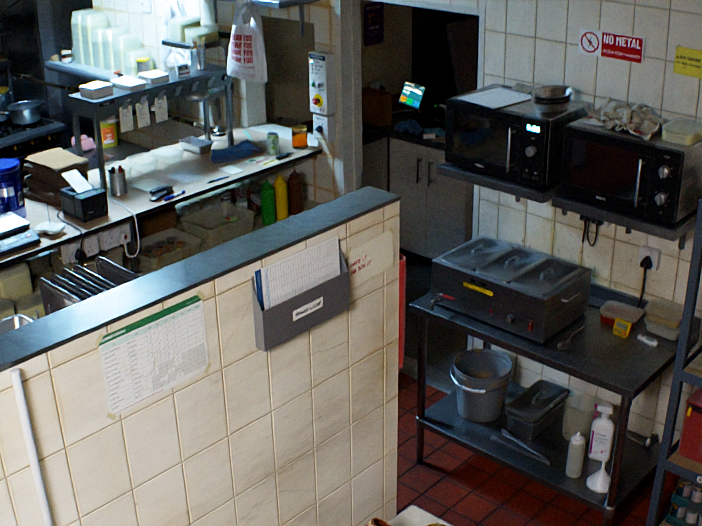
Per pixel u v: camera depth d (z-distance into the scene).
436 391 5.038
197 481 2.363
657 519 3.836
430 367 5.256
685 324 3.368
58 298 2.280
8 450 1.905
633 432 4.190
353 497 2.910
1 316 3.885
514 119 3.675
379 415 2.890
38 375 1.918
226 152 4.956
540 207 4.228
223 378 2.336
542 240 4.278
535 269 3.916
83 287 2.316
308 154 5.036
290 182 5.013
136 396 2.133
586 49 3.805
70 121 6.935
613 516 3.735
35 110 6.629
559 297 3.750
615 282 4.068
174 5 5.555
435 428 4.285
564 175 3.594
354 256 2.584
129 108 4.558
